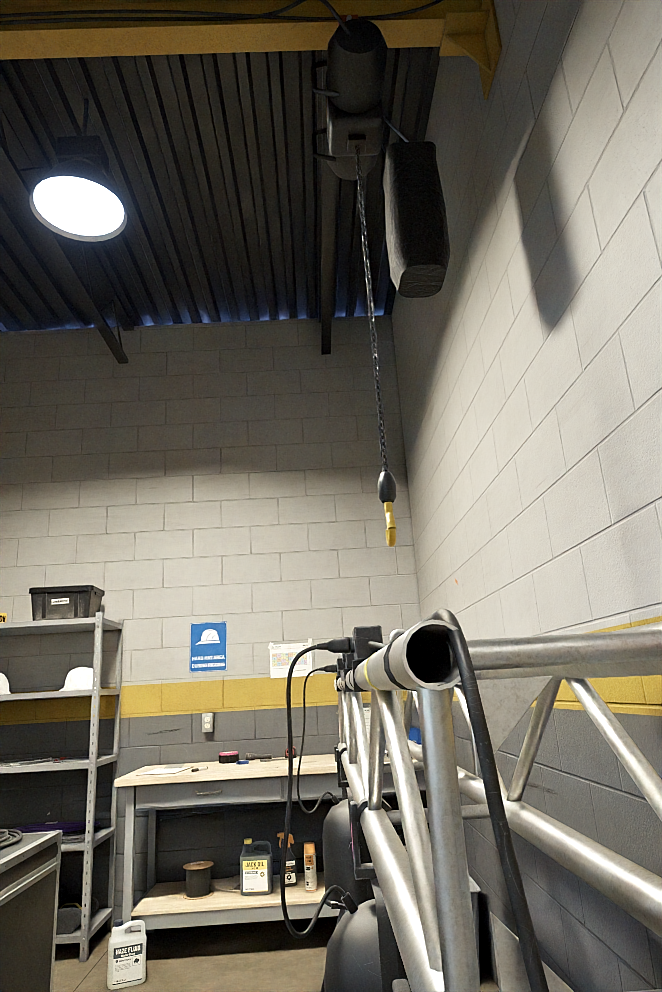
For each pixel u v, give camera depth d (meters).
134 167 3.594
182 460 4.720
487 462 2.578
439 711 0.481
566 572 1.828
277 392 4.890
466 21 2.244
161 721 4.194
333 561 4.518
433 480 3.721
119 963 3.081
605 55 1.451
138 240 4.164
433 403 3.606
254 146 3.457
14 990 2.219
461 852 0.456
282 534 4.569
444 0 2.334
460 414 2.988
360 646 1.128
